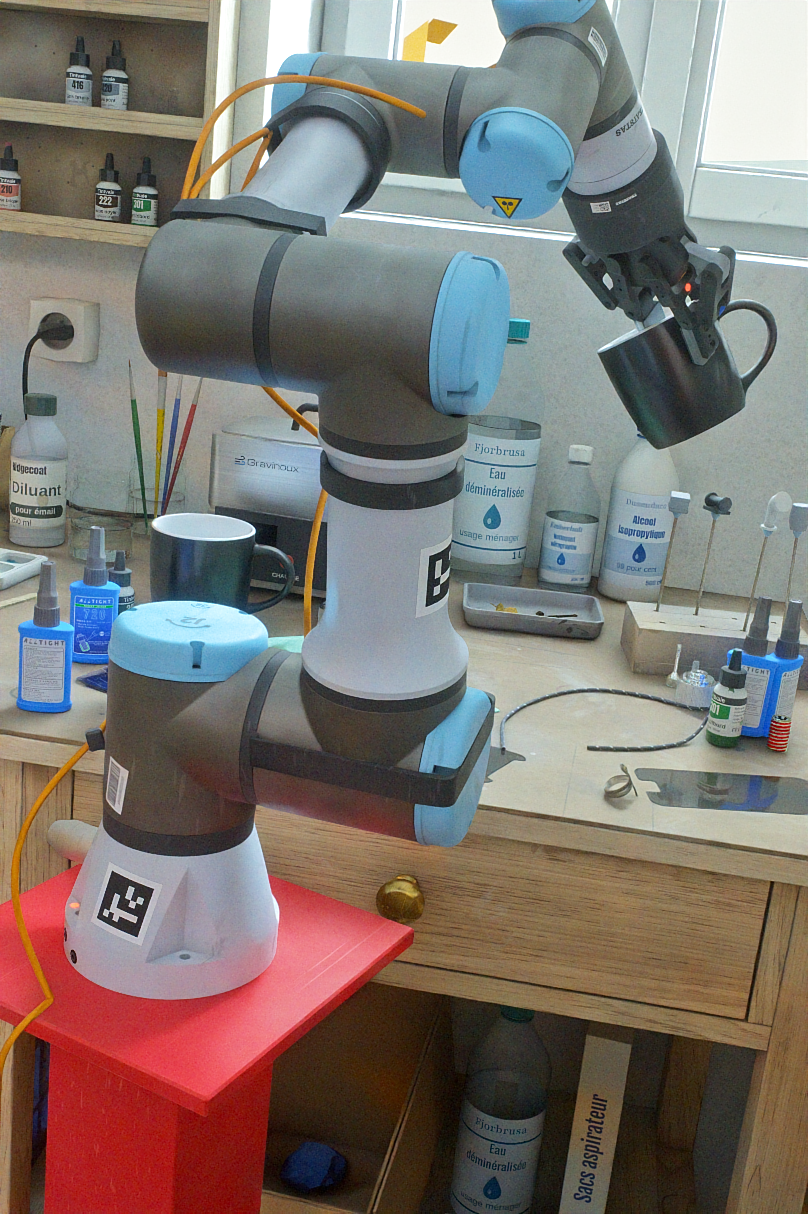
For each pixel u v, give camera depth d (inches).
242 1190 36.16
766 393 58.41
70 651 40.35
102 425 63.12
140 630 30.96
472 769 30.45
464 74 31.86
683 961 39.14
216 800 31.60
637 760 41.60
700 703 46.25
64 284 61.66
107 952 31.82
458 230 58.52
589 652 51.06
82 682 43.13
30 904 35.23
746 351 58.08
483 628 52.55
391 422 26.20
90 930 32.14
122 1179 33.90
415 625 28.61
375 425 26.27
